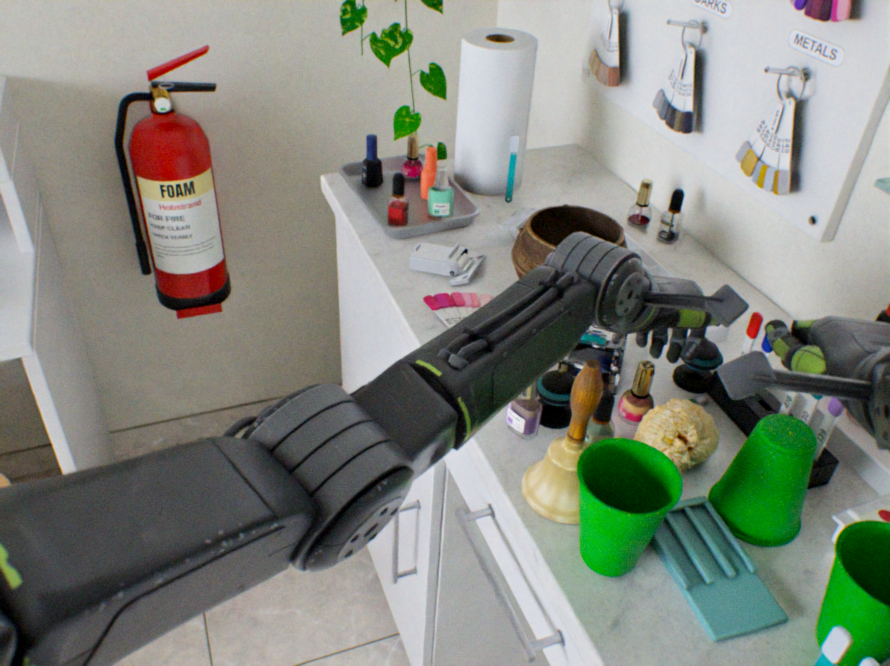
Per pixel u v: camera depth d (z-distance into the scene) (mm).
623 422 831
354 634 1582
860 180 867
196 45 1464
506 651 1411
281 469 420
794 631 638
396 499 451
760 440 674
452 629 1300
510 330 545
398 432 486
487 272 1061
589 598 656
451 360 522
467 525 825
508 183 1205
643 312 664
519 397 781
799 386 433
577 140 1423
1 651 236
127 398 1873
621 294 609
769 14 922
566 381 800
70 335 1552
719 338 943
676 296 617
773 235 1007
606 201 1241
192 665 1518
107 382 1827
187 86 1397
